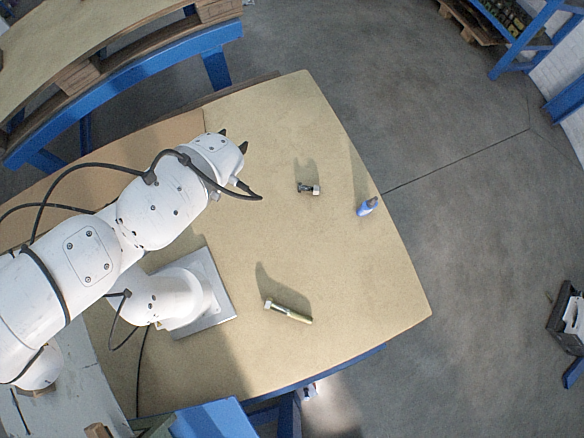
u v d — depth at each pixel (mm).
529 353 1212
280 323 620
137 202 228
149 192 235
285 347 610
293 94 734
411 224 1359
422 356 1231
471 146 1459
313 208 671
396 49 1596
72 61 548
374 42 1602
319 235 660
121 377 578
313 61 1549
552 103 1478
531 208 1393
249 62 1543
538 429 1086
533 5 1178
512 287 1296
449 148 1450
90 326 602
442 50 1622
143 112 1474
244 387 588
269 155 696
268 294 633
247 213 667
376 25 1645
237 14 731
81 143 1226
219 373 594
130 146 689
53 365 191
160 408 567
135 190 231
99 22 582
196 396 579
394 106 1493
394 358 1231
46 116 657
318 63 1546
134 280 360
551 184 1435
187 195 262
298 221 665
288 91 736
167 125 701
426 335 1252
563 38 1101
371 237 660
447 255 1331
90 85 682
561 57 1225
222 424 456
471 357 1223
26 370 150
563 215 1392
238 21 740
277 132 709
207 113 720
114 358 588
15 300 132
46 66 552
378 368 1222
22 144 658
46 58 561
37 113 658
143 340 597
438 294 1292
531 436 1079
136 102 1491
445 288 1298
